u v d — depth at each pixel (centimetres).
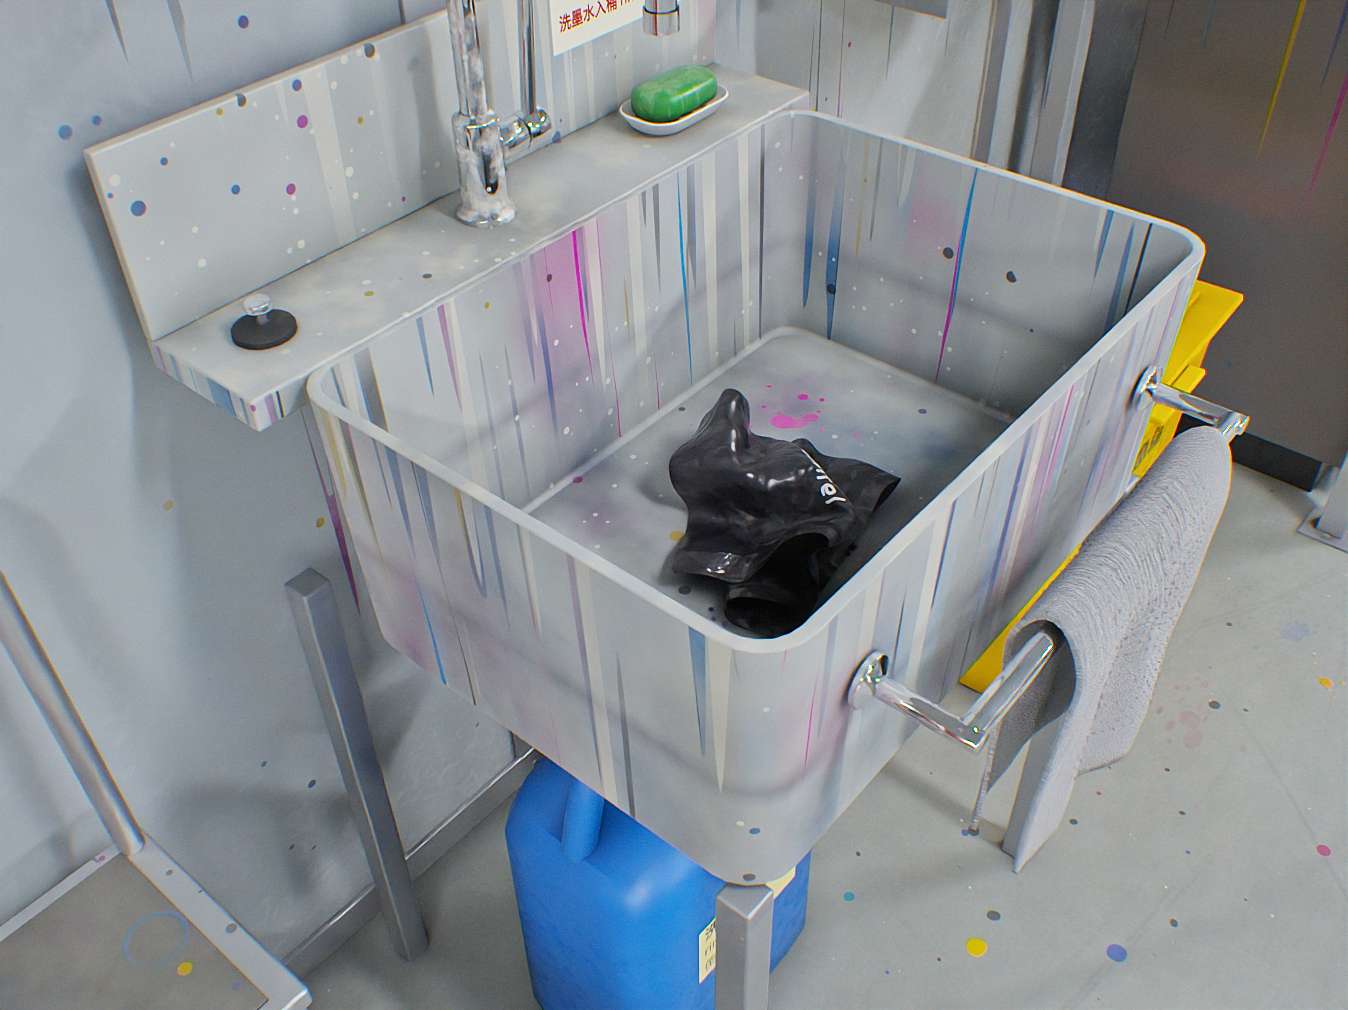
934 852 158.7
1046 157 198.5
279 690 124.9
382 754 142.3
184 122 88.5
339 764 127.2
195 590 111.3
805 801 83.1
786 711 74.1
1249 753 169.1
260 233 97.2
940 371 126.9
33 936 99.0
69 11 82.5
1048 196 109.8
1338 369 193.4
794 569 108.2
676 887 115.1
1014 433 84.0
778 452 111.3
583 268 108.8
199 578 111.1
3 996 95.2
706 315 125.9
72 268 90.1
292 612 113.4
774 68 145.3
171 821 120.9
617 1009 126.4
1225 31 179.0
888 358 130.5
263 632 119.9
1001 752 99.3
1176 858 157.3
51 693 93.6
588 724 87.5
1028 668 79.5
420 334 97.2
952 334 123.7
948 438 122.2
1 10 79.3
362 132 100.6
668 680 76.7
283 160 96.1
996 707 77.2
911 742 171.7
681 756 81.0
